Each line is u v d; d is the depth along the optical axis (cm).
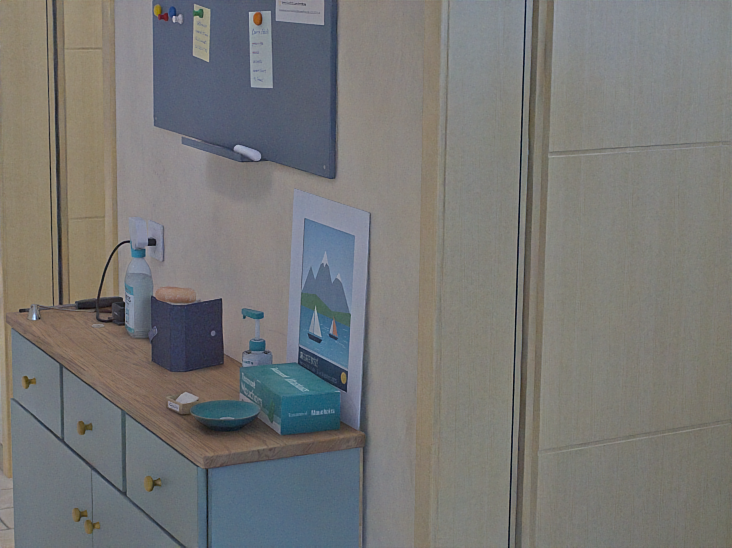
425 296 284.7
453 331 284.1
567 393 297.5
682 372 309.6
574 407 298.8
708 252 307.6
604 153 292.4
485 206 282.6
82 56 519.1
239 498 300.2
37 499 389.7
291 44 323.7
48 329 384.7
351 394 311.8
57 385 369.0
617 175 294.4
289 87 326.0
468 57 276.0
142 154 405.8
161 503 315.6
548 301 292.0
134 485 328.5
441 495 288.9
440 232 280.1
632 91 292.8
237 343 362.6
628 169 295.4
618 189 295.1
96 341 374.1
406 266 292.8
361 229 306.0
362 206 305.8
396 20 289.2
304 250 327.7
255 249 350.1
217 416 314.3
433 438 286.7
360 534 313.1
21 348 392.2
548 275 291.0
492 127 280.5
